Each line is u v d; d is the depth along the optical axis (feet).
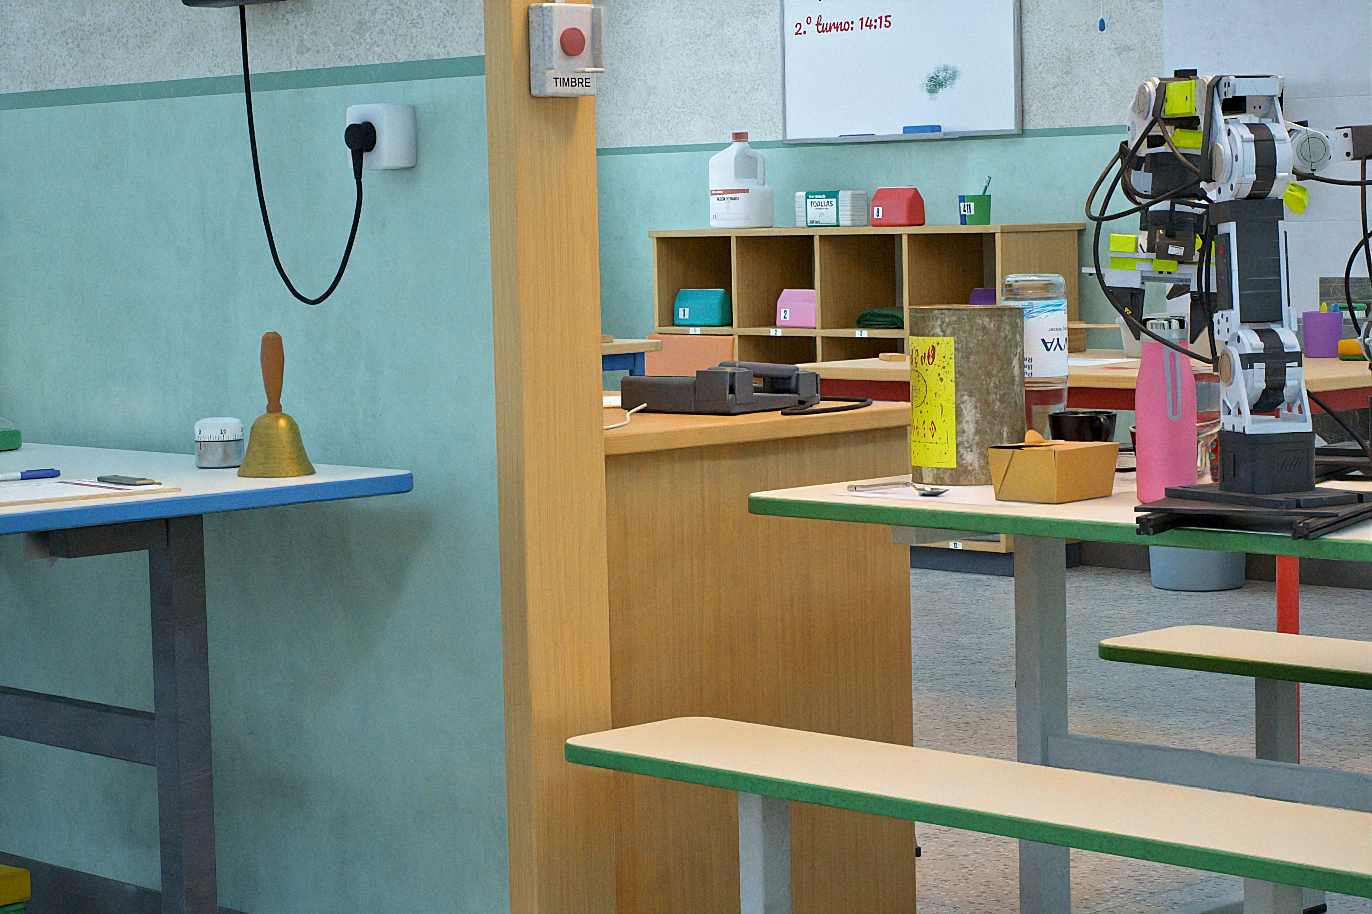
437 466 12.590
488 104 12.156
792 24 30.227
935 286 28.127
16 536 14.957
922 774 11.247
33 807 15.030
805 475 13.717
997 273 27.101
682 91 31.490
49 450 13.984
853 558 13.957
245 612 13.633
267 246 13.314
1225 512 10.896
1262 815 10.361
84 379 14.424
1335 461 12.726
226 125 13.464
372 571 12.953
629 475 12.976
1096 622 24.370
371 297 12.820
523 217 12.112
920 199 28.092
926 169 29.186
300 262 13.153
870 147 29.680
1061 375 13.412
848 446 13.902
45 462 13.299
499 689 12.411
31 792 15.033
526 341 12.150
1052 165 28.085
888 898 14.217
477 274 12.317
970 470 12.891
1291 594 17.198
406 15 12.517
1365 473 25.706
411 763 12.859
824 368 19.457
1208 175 11.938
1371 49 25.562
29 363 14.757
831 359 28.811
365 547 12.975
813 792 11.129
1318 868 9.573
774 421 13.473
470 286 12.354
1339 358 18.651
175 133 13.746
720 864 13.449
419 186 12.539
